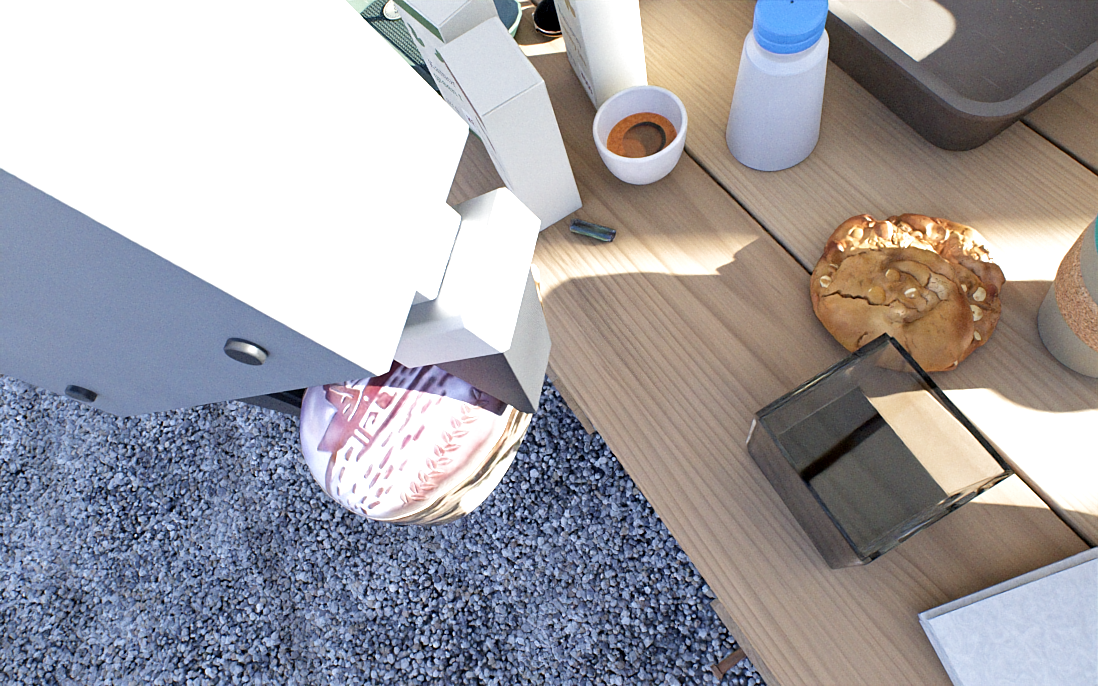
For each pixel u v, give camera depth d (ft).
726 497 1.213
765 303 1.328
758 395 1.266
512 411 0.510
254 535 4.489
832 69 1.486
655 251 1.425
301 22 0.300
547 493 4.193
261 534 4.535
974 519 1.111
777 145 1.352
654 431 1.287
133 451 5.032
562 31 1.538
